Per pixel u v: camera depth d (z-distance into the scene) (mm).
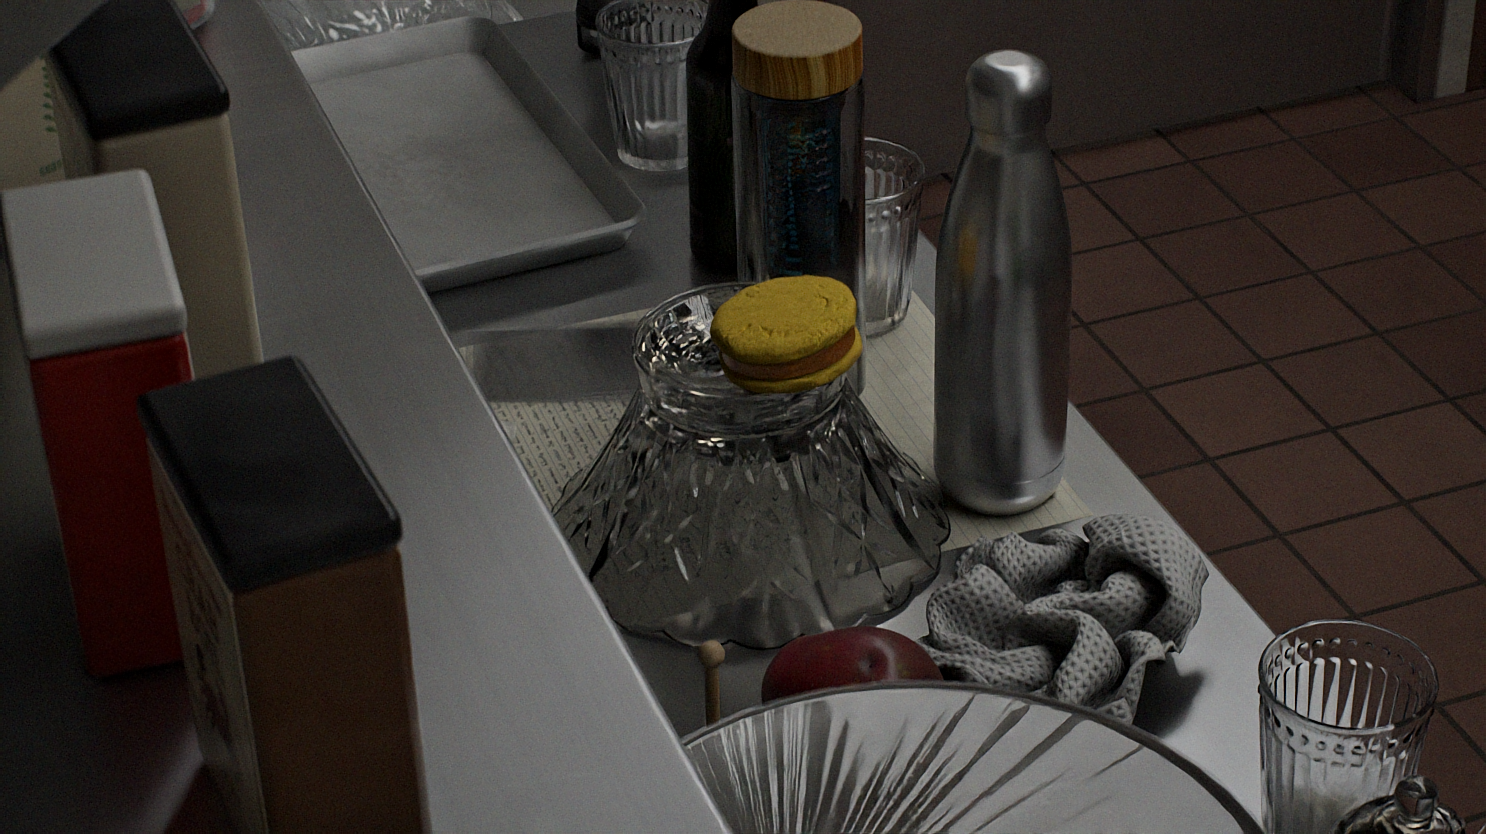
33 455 806
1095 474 1588
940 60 3610
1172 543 1432
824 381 1429
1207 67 3769
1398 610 2941
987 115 1430
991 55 1437
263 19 1039
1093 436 1619
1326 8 3790
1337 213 3627
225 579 587
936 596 1451
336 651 607
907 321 1727
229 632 601
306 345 851
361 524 594
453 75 2011
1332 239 3573
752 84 1536
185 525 619
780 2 1571
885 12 3544
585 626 734
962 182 1460
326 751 619
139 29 793
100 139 756
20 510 783
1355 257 3535
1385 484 3129
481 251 1804
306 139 960
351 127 1949
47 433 677
